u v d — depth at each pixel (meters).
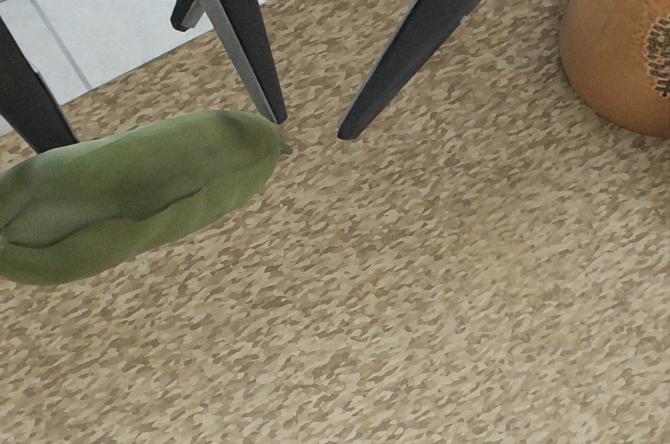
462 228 0.647
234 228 0.643
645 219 0.651
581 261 0.643
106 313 0.626
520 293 0.637
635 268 0.643
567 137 0.664
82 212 0.438
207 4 0.521
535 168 0.658
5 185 0.435
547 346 0.629
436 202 0.651
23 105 0.491
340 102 0.666
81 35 1.712
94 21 1.719
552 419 0.617
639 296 0.638
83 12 1.723
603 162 0.661
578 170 0.659
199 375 0.618
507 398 0.620
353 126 0.524
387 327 0.629
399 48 0.518
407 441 0.611
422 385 0.620
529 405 0.619
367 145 0.659
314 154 0.657
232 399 0.615
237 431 0.610
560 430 0.616
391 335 0.628
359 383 0.620
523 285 0.638
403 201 0.650
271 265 0.637
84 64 1.699
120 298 0.629
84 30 1.715
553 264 0.642
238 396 0.616
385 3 0.686
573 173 0.658
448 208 0.650
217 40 0.675
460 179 0.655
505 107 0.669
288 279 0.635
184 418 0.611
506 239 0.645
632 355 0.629
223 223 0.643
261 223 0.644
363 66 0.673
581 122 0.667
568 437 0.615
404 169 0.656
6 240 0.426
